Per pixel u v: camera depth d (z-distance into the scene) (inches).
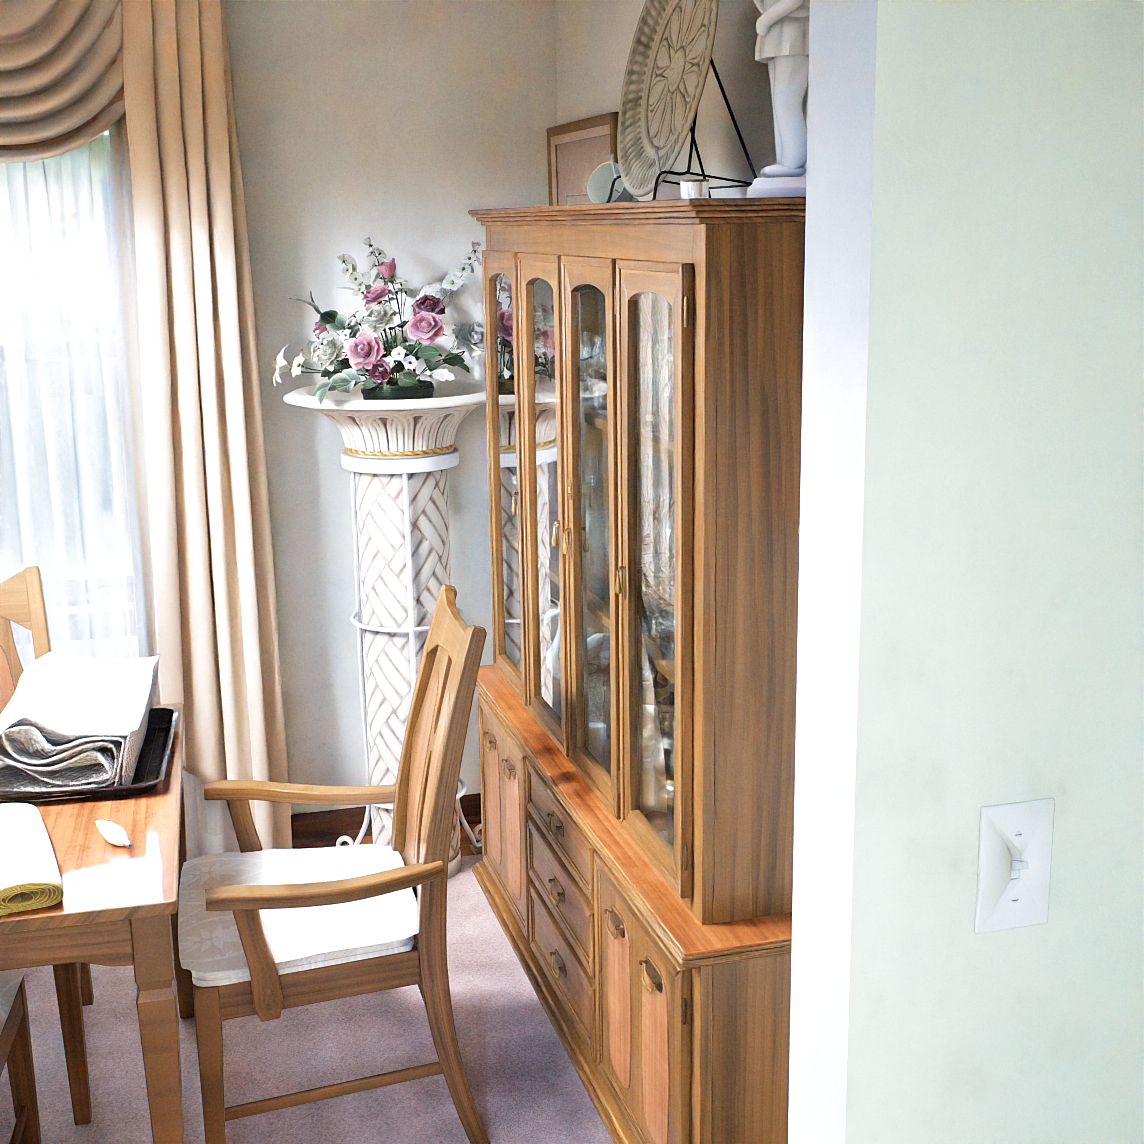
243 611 157.30
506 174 166.81
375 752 161.54
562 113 164.79
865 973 50.57
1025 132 45.57
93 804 109.65
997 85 45.01
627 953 103.64
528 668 130.05
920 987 51.28
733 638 89.64
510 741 134.14
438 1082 126.01
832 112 46.83
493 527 140.00
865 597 47.52
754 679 90.59
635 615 101.33
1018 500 48.23
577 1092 124.23
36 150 143.67
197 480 155.23
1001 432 47.55
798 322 86.44
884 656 48.16
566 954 119.94
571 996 120.39
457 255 167.29
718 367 85.74
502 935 151.78
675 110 108.09
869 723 48.54
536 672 129.03
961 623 48.65
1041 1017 52.92
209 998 107.39
